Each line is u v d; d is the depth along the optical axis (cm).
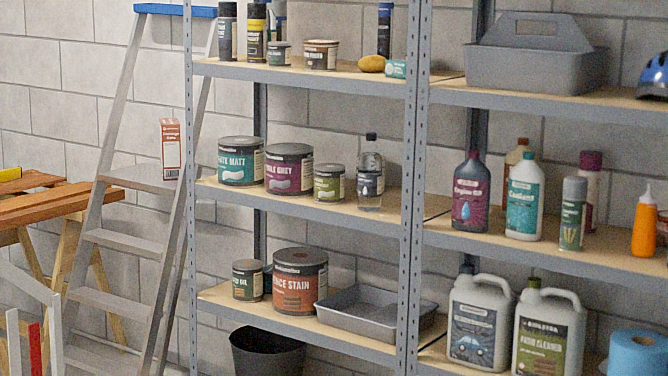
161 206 399.8
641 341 263.8
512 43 273.0
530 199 266.3
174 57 379.4
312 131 347.0
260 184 327.5
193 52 373.1
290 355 336.8
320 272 321.9
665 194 277.6
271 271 345.5
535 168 265.4
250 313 326.7
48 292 332.7
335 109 339.3
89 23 404.0
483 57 266.2
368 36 325.6
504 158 305.0
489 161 308.2
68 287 370.9
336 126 340.4
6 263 316.1
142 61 390.1
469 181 274.1
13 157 451.4
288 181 310.7
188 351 407.0
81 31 407.8
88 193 392.7
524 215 268.1
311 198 312.6
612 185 286.2
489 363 282.5
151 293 413.6
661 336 263.6
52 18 416.9
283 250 332.3
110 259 424.9
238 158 321.1
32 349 329.7
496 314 278.3
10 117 446.9
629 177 282.8
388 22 305.7
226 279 386.0
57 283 385.8
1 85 446.3
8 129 449.5
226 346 393.2
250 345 358.9
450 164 316.7
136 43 376.2
